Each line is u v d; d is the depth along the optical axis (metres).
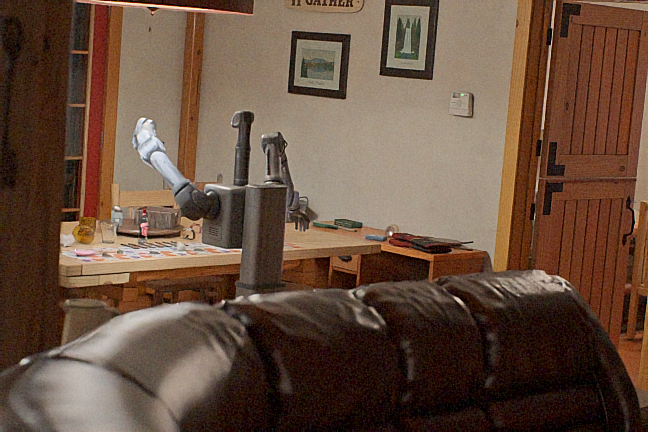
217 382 3.202
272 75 8.466
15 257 3.068
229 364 3.297
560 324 4.282
